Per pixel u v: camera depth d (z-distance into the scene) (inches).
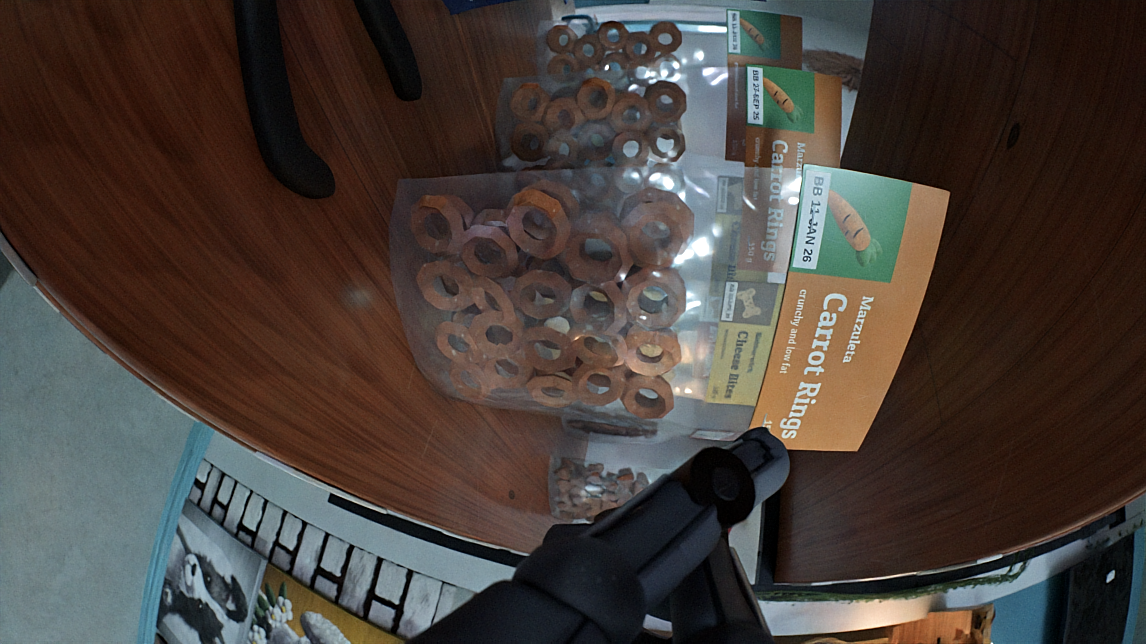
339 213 5.44
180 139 2.69
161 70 2.15
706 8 104.04
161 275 2.79
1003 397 5.25
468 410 10.27
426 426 8.33
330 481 5.52
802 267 5.67
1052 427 3.49
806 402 6.89
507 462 13.24
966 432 6.46
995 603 14.11
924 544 7.00
